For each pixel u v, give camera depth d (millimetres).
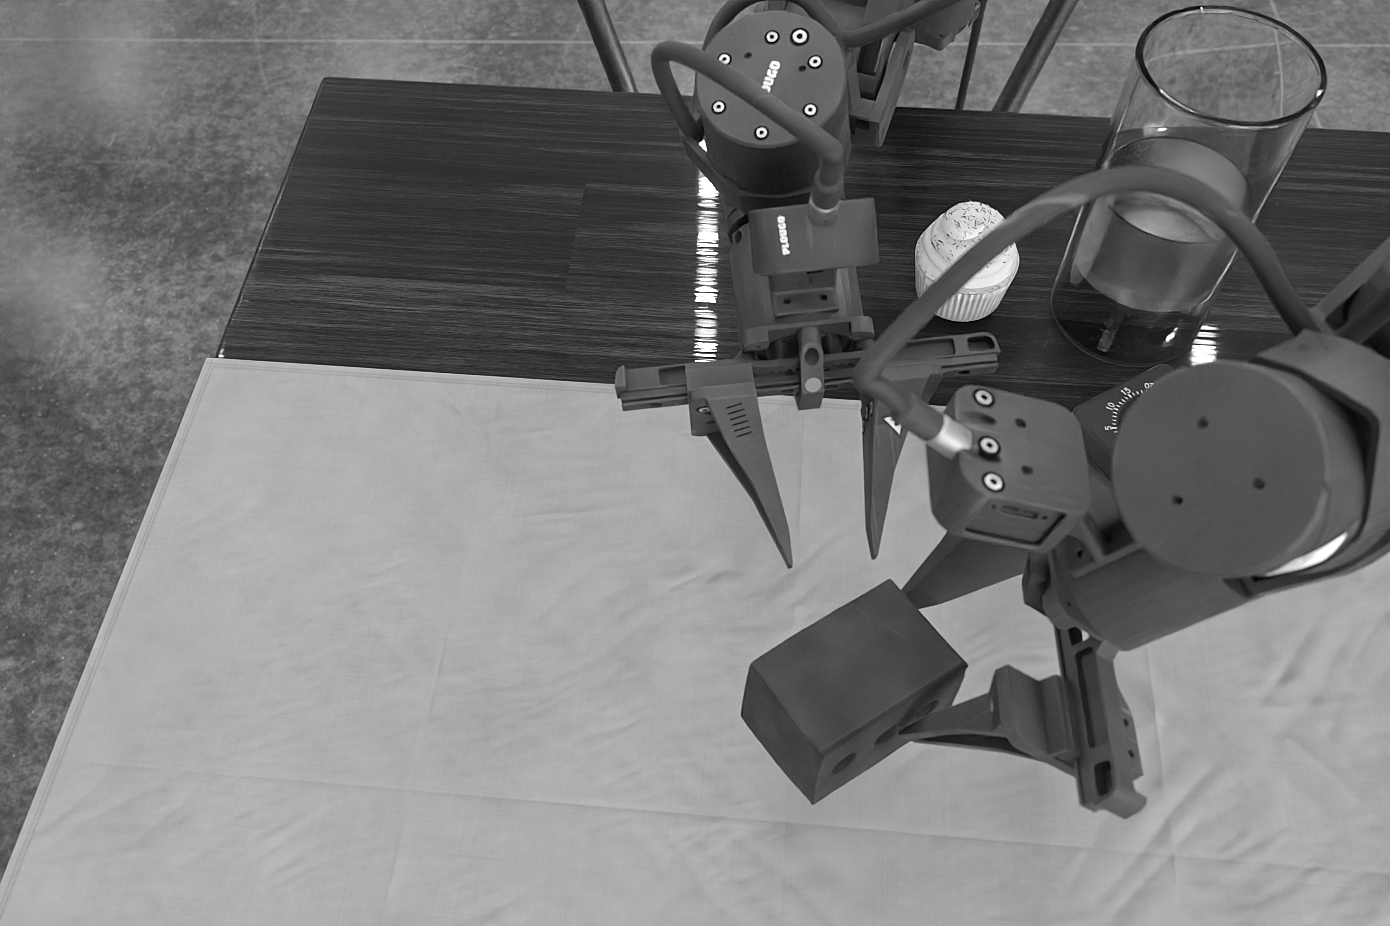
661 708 609
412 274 772
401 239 789
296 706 612
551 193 810
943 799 583
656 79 498
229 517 673
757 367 537
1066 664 450
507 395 718
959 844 571
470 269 774
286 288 766
